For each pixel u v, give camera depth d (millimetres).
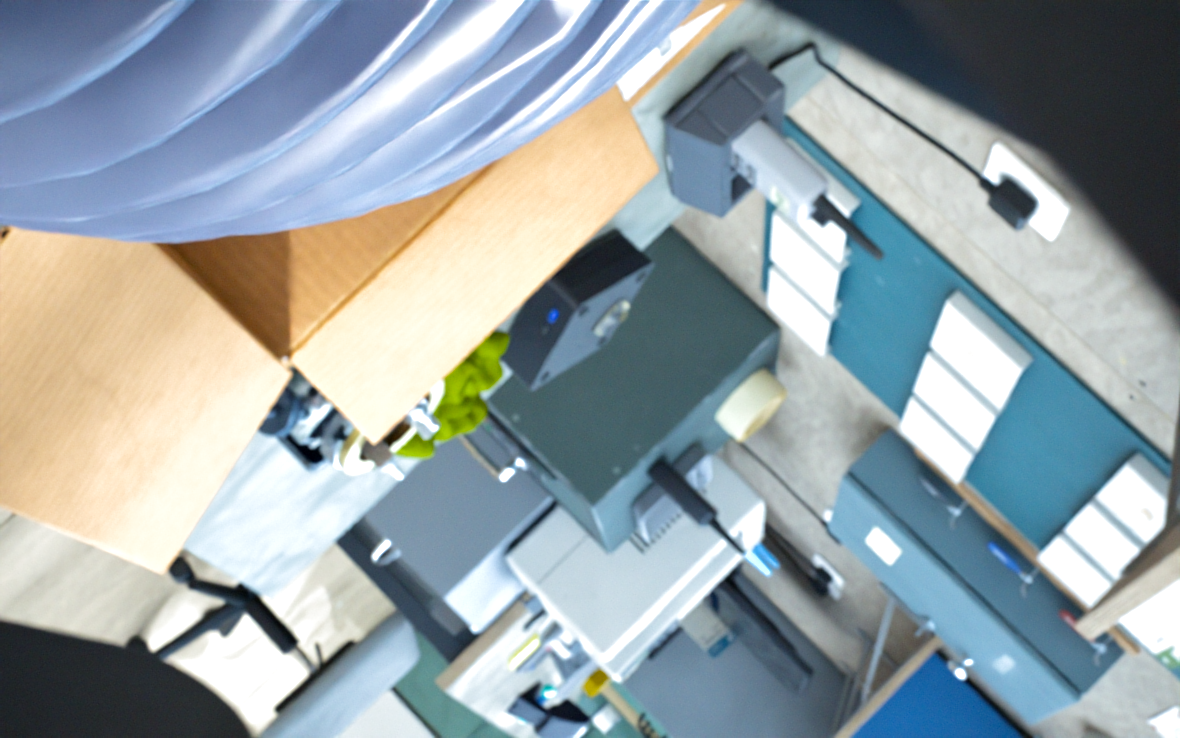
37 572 3765
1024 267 1828
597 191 976
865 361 2520
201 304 757
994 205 1667
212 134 252
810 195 1507
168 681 83
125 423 750
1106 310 1747
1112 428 1953
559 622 3474
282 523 1562
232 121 250
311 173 261
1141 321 1701
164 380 762
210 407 820
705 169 1565
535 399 2769
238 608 4517
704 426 2882
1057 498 2298
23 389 659
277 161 263
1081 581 2423
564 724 4312
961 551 2655
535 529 3221
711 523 2771
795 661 4120
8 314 624
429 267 918
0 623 81
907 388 2457
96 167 247
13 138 251
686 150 1543
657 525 3073
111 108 243
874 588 3810
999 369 2035
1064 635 2613
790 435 3319
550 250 981
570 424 2755
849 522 2903
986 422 2223
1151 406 1840
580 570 3195
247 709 5757
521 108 272
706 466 3001
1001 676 2874
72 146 247
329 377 919
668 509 3015
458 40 247
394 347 940
